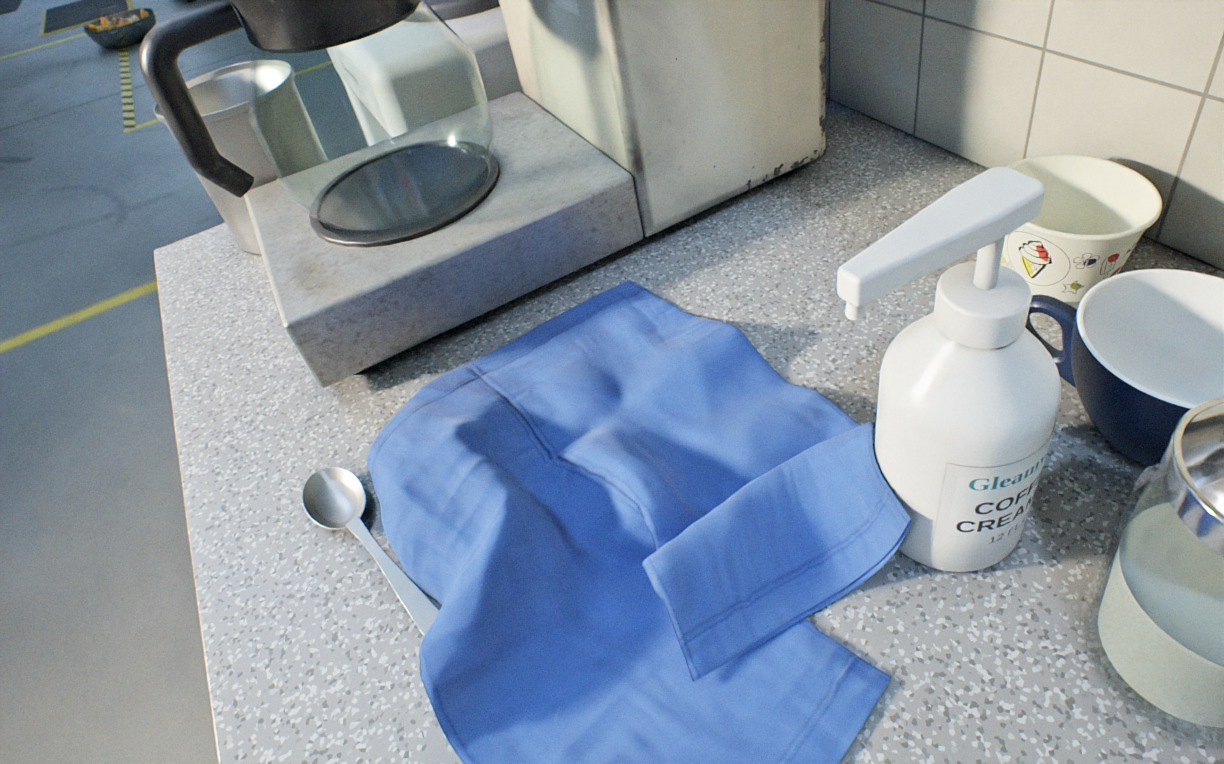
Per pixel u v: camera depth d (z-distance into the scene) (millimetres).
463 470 384
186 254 672
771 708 309
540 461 428
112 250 2571
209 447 476
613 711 317
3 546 1601
